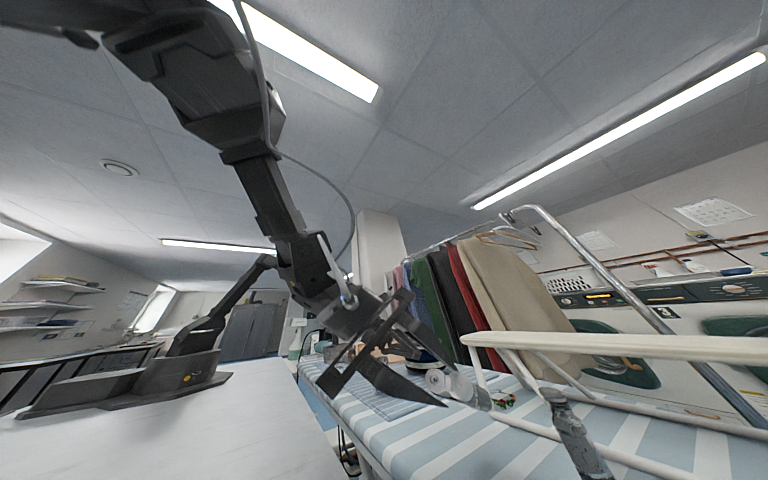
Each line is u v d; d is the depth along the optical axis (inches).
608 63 33.91
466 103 38.77
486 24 28.12
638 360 40.83
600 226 79.81
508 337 11.29
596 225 80.92
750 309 36.38
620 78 36.39
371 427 9.81
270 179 7.58
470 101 38.45
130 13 4.09
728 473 5.95
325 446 7.18
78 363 106.90
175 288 190.72
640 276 68.10
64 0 3.17
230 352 183.31
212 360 17.00
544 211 27.03
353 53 30.15
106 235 79.49
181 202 62.40
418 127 43.06
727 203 57.55
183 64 5.75
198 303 210.71
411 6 25.94
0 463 7.63
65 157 43.86
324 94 35.36
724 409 36.23
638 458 6.33
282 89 34.12
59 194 54.96
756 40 32.26
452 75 33.95
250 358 191.18
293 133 42.27
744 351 6.02
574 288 68.78
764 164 54.42
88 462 7.29
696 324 40.52
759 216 53.31
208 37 5.18
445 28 28.15
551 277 70.91
